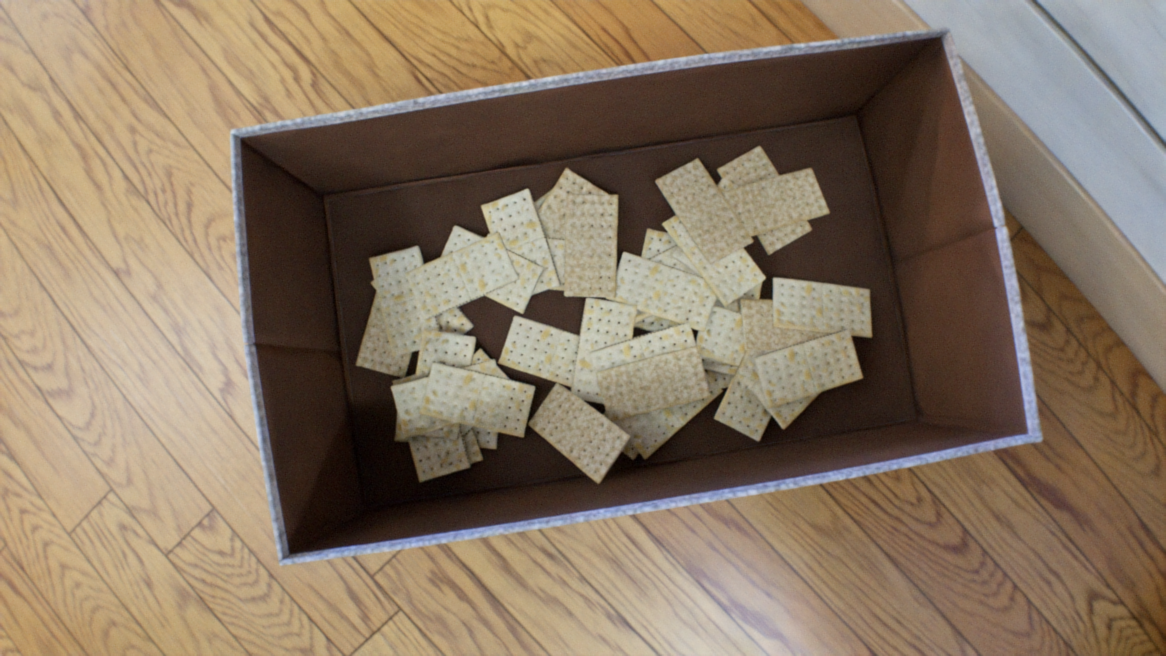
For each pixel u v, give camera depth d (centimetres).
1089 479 61.2
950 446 46.4
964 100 46.7
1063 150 52.5
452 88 65.1
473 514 50.8
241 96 65.4
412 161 58.3
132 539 61.7
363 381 62.5
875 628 60.3
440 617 60.9
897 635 60.2
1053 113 50.6
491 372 60.8
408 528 49.0
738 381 60.4
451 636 60.7
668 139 62.9
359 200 63.9
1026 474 61.3
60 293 63.9
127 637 60.9
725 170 63.4
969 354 51.7
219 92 65.4
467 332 62.7
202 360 63.1
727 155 63.9
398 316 61.7
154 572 61.4
